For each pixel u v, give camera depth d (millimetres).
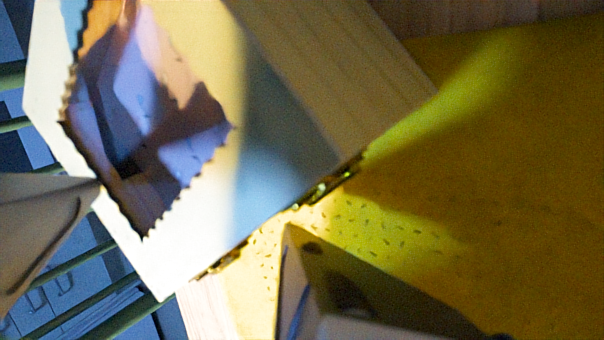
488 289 112
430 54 94
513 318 111
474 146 97
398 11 98
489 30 85
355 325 53
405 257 124
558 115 84
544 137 88
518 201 97
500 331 115
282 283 101
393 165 113
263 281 175
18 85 444
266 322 186
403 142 108
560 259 97
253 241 165
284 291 95
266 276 172
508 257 105
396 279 86
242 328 199
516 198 97
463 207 106
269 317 183
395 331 54
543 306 105
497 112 91
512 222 100
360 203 126
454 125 98
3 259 73
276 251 161
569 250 95
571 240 94
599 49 76
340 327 52
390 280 84
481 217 104
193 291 224
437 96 97
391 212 121
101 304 1994
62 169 493
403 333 54
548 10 81
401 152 110
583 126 83
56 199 87
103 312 2014
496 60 87
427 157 106
